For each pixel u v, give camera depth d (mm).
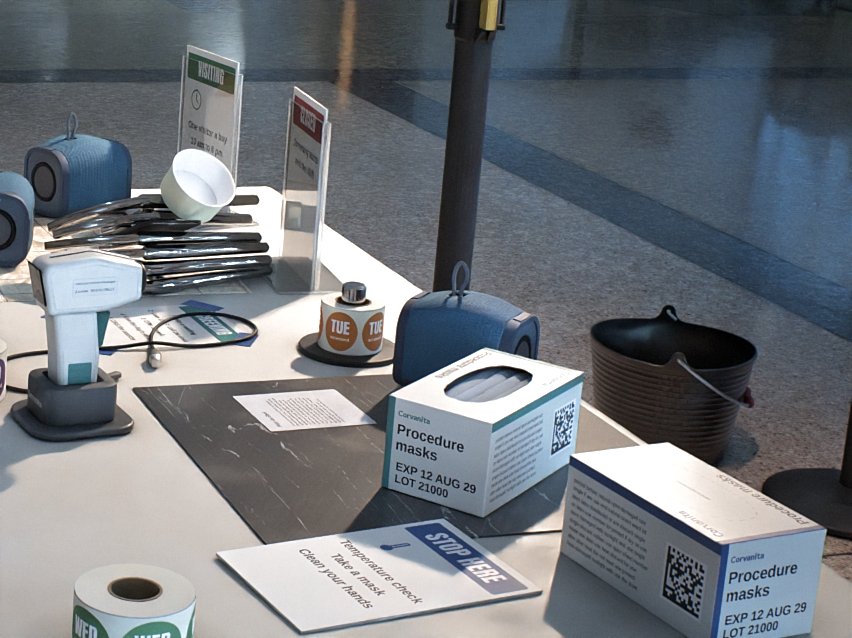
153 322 2136
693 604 1436
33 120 6821
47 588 1473
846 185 6444
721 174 6515
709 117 7512
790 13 10636
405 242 5438
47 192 2547
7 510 1613
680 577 1447
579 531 1560
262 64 8187
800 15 10575
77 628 1351
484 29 3162
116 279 1782
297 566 1524
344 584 1497
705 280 5205
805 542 1437
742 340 3935
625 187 6252
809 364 4533
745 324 4824
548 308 4875
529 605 1485
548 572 1546
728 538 1415
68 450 1752
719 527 1434
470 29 3190
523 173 6379
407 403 1668
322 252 2459
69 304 1770
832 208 6107
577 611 1479
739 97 7979
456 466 1649
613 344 4030
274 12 9697
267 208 2669
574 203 5999
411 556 1553
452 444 1647
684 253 5472
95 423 1797
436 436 1656
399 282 2342
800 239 5696
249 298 2245
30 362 1985
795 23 10251
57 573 1499
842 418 4175
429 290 4980
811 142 7129
